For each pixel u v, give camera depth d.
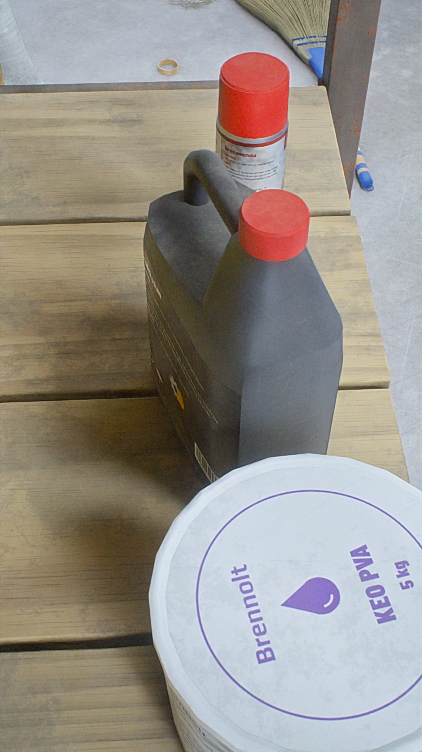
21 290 0.923
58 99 1.117
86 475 0.790
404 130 2.428
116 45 2.660
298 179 1.030
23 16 2.749
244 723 0.495
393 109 2.483
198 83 1.182
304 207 0.573
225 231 0.687
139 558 0.743
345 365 0.867
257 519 0.572
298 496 0.582
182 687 0.506
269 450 0.683
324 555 0.557
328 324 0.614
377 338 0.887
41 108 1.106
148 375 0.858
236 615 0.533
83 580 0.731
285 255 0.573
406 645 0.523
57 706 0.670
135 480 0.788
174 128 1.084
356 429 0.822
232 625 0.529
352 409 0.835
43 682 0.680
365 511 0.576
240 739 0.489
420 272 2.108
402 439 1.825
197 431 0.726
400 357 1.954
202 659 0.517
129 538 0.754
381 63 2.614
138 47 2.654
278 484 0.587
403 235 2.183
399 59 2.627
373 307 0.912
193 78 2.563
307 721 0.496
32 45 2.657
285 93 0.820
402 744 0.488
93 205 1.001
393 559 0.556
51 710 0.668
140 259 0.951
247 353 0.604
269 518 0.572
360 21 1.085
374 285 2.082
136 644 0.718
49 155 1.052
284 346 0.605
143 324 0.896
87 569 0.736
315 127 1.087
